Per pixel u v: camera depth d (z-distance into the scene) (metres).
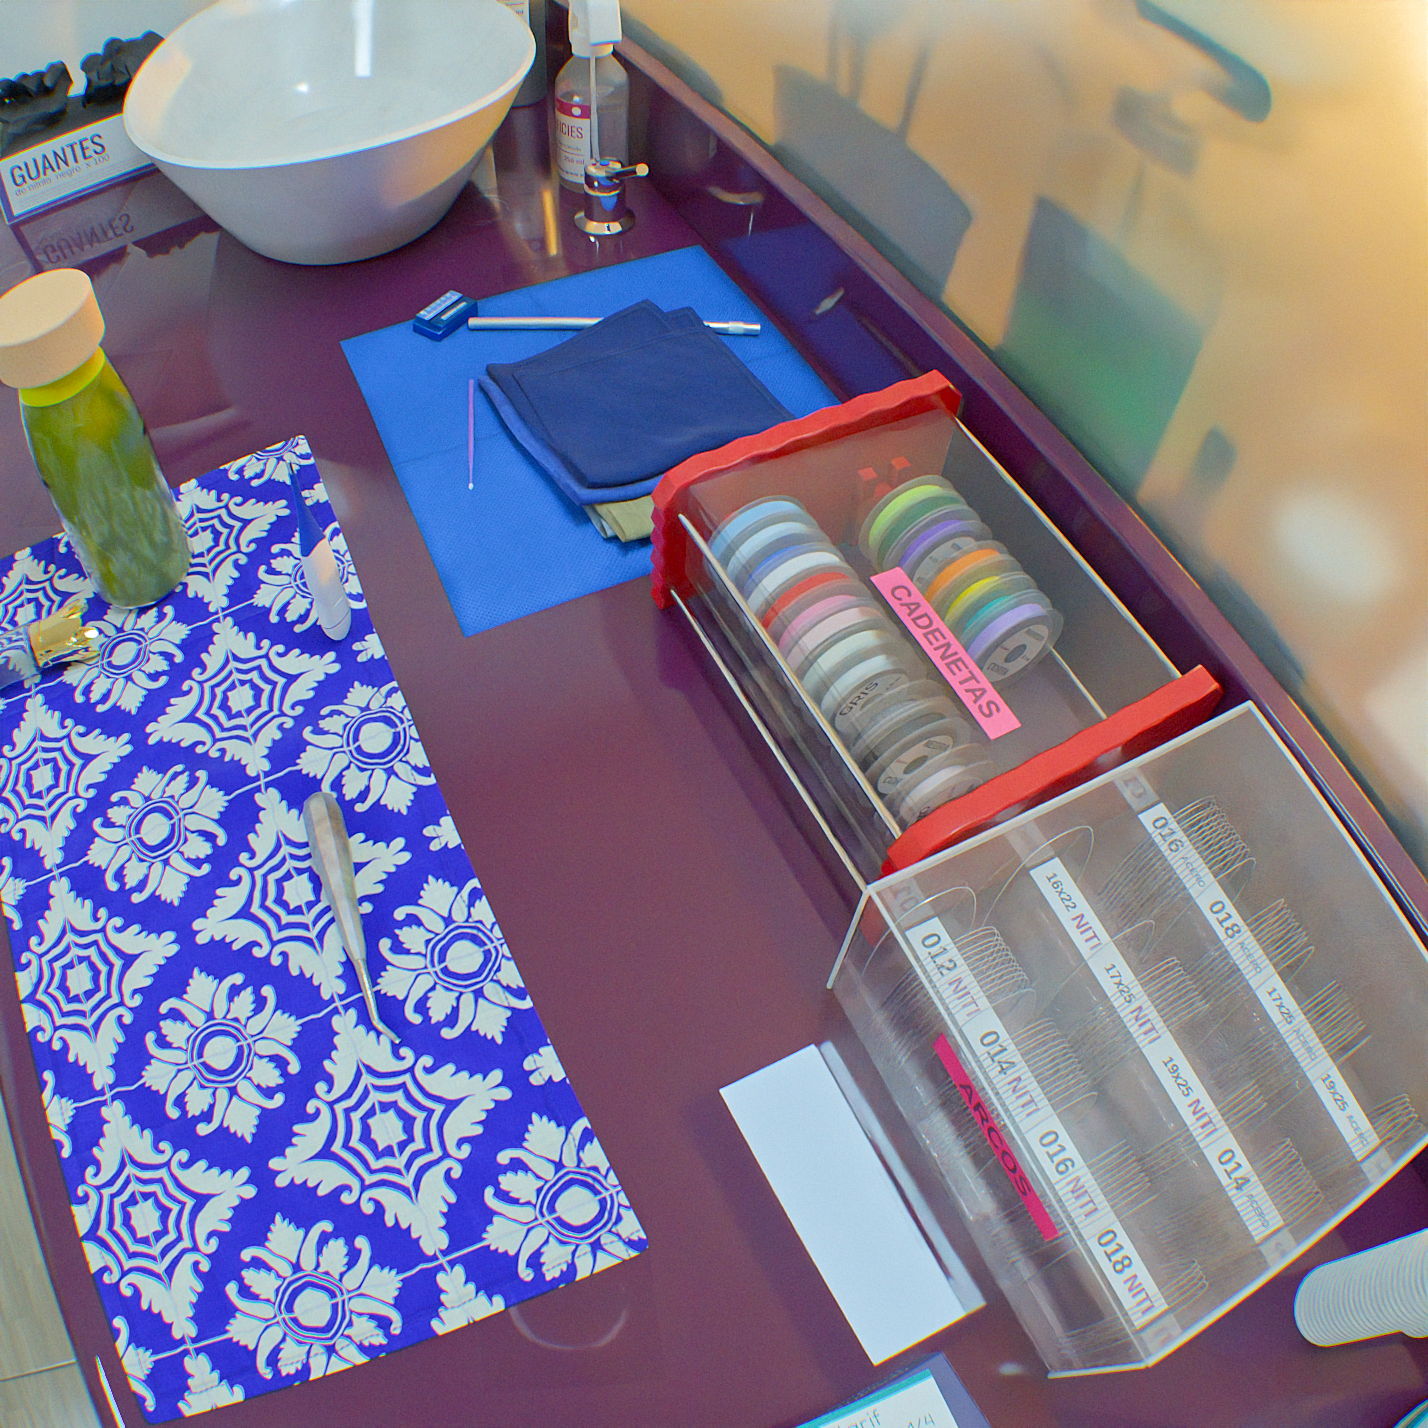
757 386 0.688
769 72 0.682
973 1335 0.398
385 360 0.716
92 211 0.847
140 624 0.579
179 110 0.791
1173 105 0.404
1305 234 0.373
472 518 0.635
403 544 0.622
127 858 0.497
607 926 0.499
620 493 0.626
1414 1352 0.378
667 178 0.829
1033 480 0.565
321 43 0.886
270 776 0.521
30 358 0.433
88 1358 0.360
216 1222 0.404
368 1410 0.366
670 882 0.513
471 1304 0.396
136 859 0.498
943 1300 0.407
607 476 0.621
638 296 0.765
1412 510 0.376
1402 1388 0.368
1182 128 0.405
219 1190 0.412
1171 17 0.379
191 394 0.694
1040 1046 0.459
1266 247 0.394
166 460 0.657
